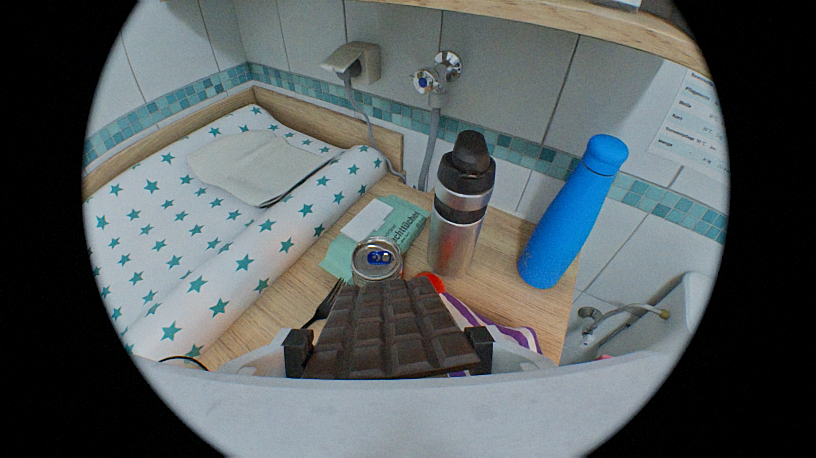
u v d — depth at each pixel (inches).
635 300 20.30
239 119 27.51
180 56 23.48
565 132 16.61
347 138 26.77
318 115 27.13
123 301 14.28
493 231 20.79
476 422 2.47
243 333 14.80
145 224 18.98
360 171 22.02
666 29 6.96
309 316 15.79
